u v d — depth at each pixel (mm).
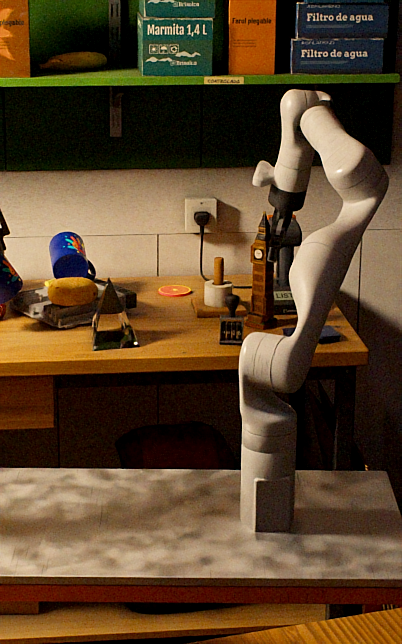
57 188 3242
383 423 3521
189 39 2899
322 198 3319
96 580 2167
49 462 3456
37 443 3436
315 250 2335
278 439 2266
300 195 2801
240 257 3343
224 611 3093
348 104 3245
